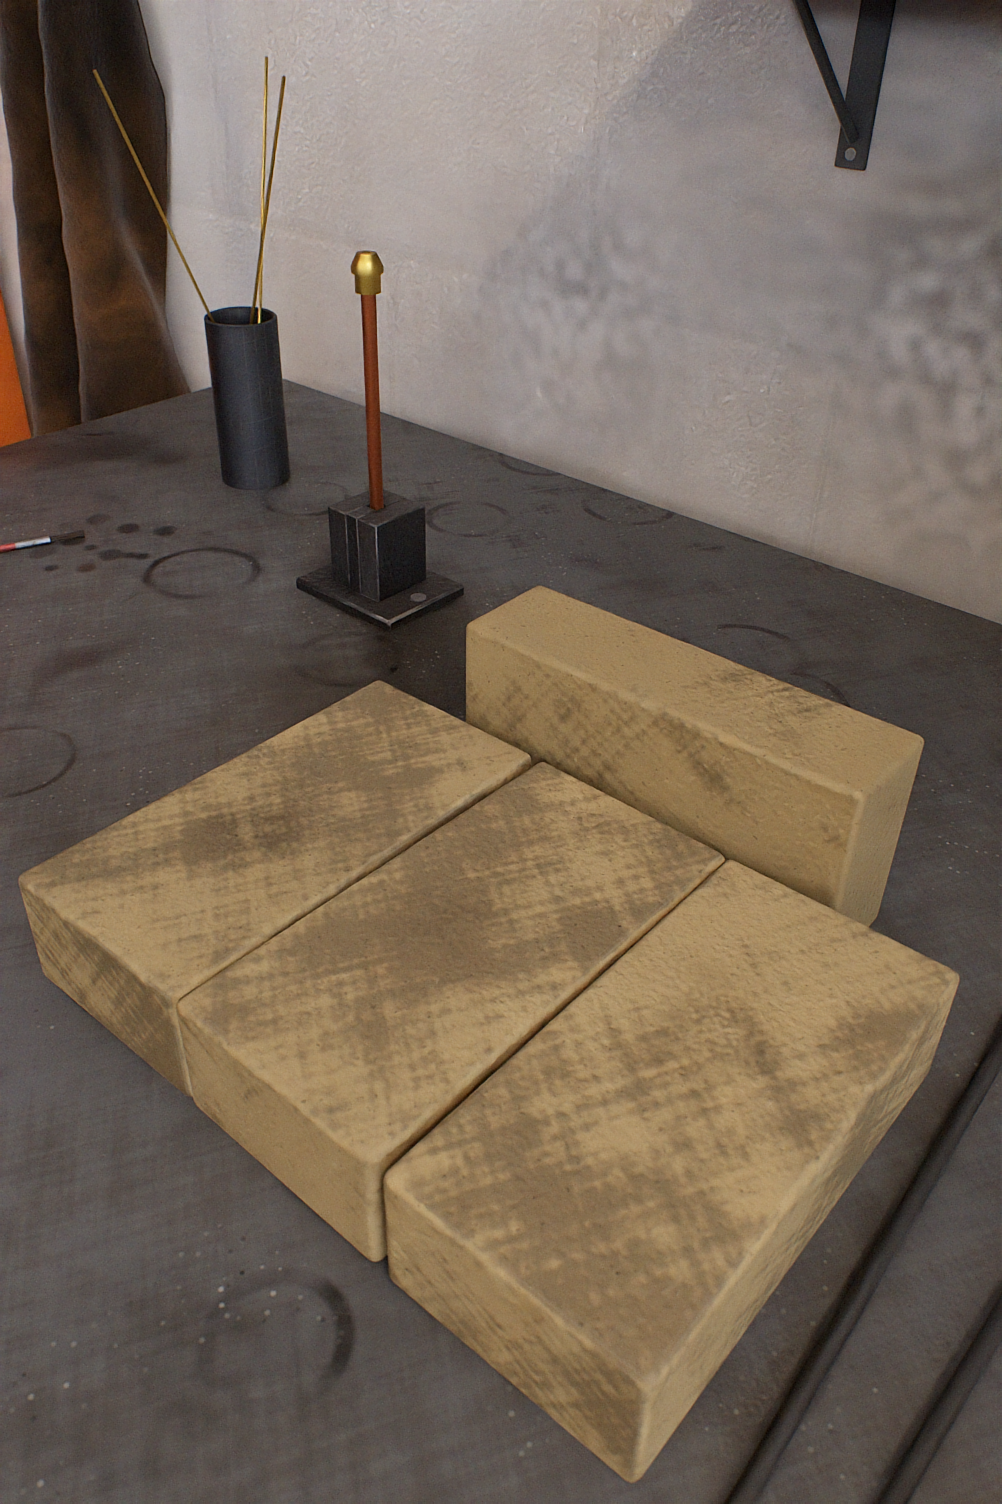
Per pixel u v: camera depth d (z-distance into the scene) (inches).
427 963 19.66
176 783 27.72
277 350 39.82
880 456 37.30
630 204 39.32
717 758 22.07
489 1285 15.63
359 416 47.82
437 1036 18.39
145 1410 16.21
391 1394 16.45
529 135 40.73
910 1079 19.81
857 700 31.26
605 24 37.25
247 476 41.32
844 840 20.99
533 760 25.43
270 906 20.70
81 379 57.27
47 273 57.86
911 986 19.46
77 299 54.68
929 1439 15.83
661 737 22.75
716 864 21.95
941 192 32.89
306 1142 17.64
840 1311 17.29
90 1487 15.41
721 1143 16.90
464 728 25.30
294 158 48.41
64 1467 15.60
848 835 20.89
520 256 43.11
